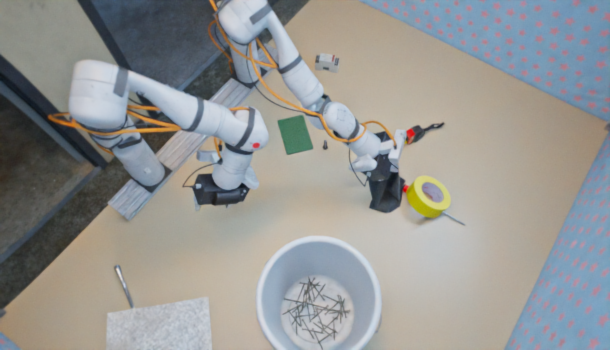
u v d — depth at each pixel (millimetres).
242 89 1519
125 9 2913
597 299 869
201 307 1212
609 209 1073
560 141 1448
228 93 1512
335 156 1430
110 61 2010
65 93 1894
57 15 1674
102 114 684
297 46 1645
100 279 1254
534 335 1033
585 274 978
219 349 1167
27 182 2335
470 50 1600
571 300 964
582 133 1461
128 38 2795
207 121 821
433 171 1402
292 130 1466
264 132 892
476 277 1247
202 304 1216
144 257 1282
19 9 1561
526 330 1095
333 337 1173
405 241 1297
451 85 1556
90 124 705
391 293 1229
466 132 1467
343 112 1019
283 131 1465
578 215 1241
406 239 1300
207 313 1205
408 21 1676
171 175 1394
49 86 1808
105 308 1217
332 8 1733
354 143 1085
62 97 1892
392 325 1190
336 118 1009
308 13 1722
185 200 1364
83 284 1248
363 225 1321
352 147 1100
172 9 2907
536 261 1266
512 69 1550
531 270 1254
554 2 1278
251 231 1315
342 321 1190
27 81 1705
